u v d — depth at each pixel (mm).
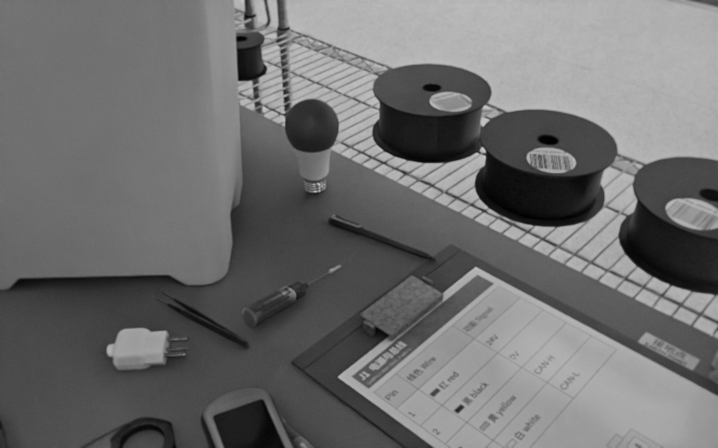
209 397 590
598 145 1039
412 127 1146
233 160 745
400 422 566
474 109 1128
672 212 904
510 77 2806
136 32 530
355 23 3263
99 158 600
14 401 586
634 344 636
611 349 630
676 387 595
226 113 680
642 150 2358
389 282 706
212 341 641
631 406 579
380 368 611
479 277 707
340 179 856
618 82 2772
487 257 738
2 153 593
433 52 3000
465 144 1179
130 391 595
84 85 556
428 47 3043
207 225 656
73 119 575
